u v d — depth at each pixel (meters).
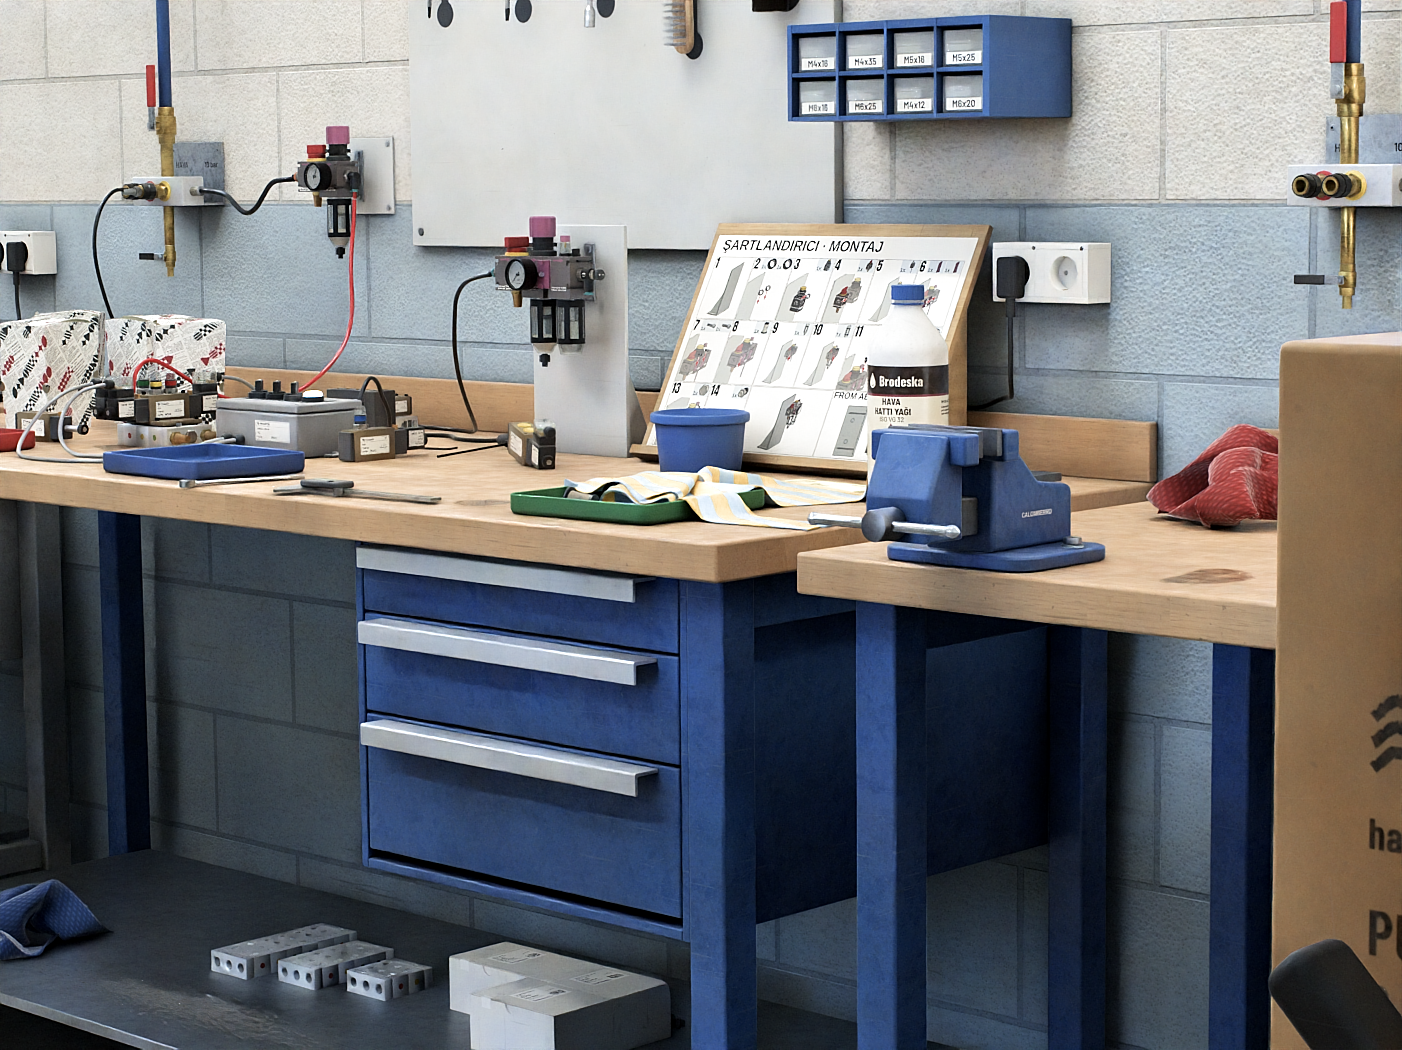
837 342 3.621
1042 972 3.635
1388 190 3.123
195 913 4.374
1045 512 2.763
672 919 3.110
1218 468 2.975
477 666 3.246
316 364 4.486
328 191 4.300
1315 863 0.816
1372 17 3.207
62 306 4.925
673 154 3.913
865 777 2.867
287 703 4.608
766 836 3.132
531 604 3.178
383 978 3.905
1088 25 3.463
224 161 4.594
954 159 3.616
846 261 3.667
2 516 4.882
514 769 3.169
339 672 4.514
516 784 3.220
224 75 4.575
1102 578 2.640
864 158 3.713
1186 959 3.486
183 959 4.117
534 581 3.121
